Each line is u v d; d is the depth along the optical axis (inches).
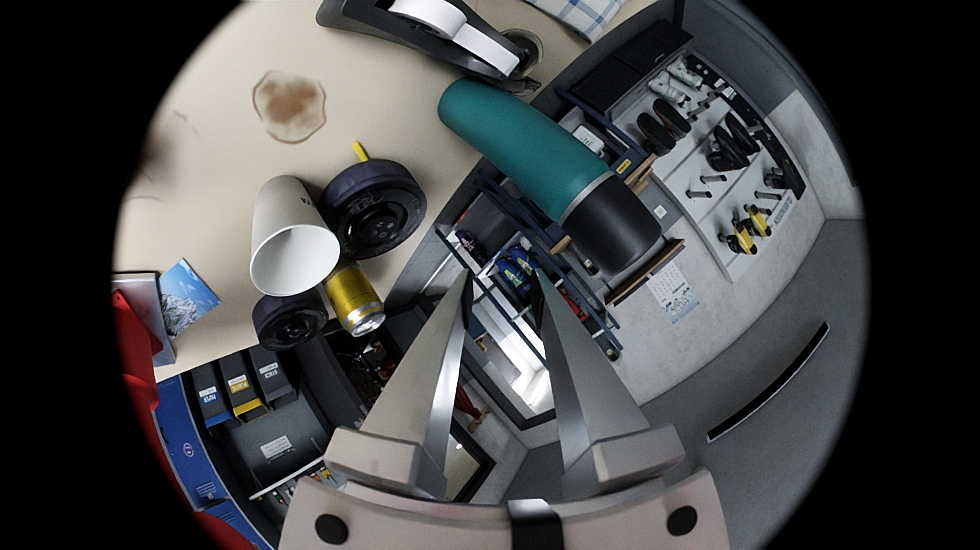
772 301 38.15
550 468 71.14
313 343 37.50
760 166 29.70
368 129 6.64
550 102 49.66
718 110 32.32
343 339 88.37
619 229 5.64
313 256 6.82
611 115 45.22
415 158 9.69
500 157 7.07
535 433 92.15
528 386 195.81
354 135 6.43
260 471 24.70
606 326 54.40
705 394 44.91
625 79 38.21
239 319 7.53
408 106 6.88
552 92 46.03
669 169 47.64
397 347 89.97
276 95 2.91
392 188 7.98
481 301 234.04
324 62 3.20
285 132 4.21
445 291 138.17
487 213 76.29
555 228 54.14
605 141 59.01
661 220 56.61
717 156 34.42
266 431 34.56
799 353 18.04
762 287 40.44
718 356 51.26
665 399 59.60
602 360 2.59
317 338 35.24
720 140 28.48
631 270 64.14
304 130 4.73
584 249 6.94
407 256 17.12
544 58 7.74
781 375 20.52
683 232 53.78
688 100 34.18
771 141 22.76
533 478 70.96
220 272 5.12
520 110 6.23
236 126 2.50
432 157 10.37
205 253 3.97
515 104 6.32
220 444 18.80
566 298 61.96
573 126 52.19
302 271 6.55
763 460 11.92
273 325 8.42
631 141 40.75
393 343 89.86
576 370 2.48
